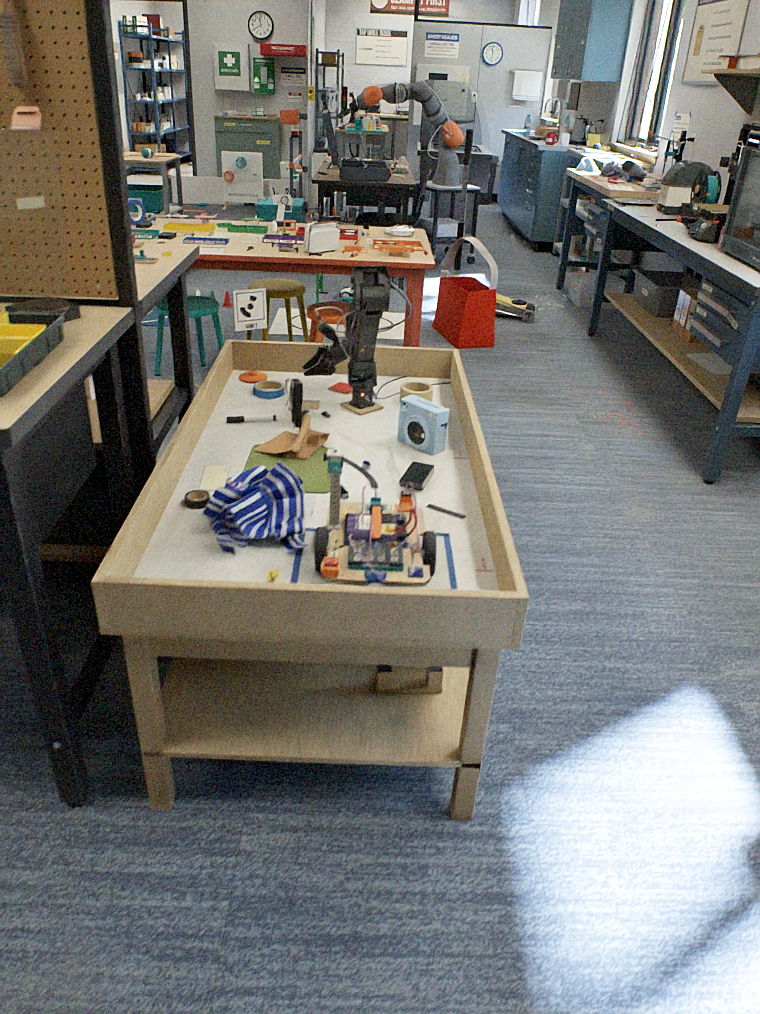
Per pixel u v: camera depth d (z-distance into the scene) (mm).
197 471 1803
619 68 6145
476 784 1533
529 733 1813
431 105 5674
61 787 1536
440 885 1458
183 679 1670
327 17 11253
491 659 1364
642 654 2081
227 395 2225
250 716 1583
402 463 1886
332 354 2193
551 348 4427
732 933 1390
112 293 1648
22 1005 1228
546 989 1292
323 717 1590
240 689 1651
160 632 1304
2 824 1528
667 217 3850
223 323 4580
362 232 3748
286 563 1486
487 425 3405
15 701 1827
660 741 1805
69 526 2219
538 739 1797
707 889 1468
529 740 1793
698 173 3640
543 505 2789
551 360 4237
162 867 1465
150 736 1469
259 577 1441
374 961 1324
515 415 3521
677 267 4926
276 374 2393
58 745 1469
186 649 1373
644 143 5967
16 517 1211
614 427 3450
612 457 3172
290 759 1498
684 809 1634
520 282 5838
